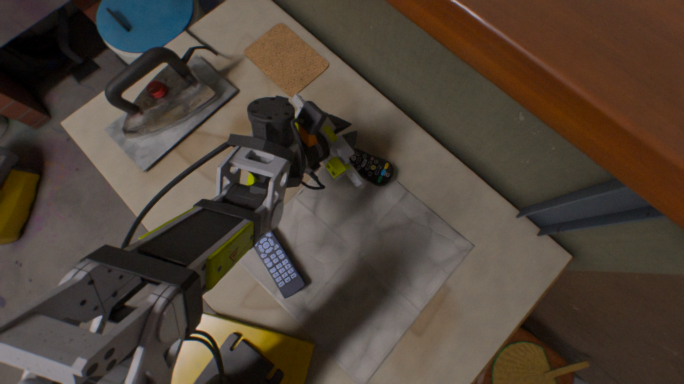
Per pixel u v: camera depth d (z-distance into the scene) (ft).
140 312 0.585
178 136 2.036
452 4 0.322
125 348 0.563
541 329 3.448
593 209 1.466
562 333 3.040
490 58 0.336
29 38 5.419
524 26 0.306
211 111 2.082
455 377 1.675
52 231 4.578
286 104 1.211
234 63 2.226
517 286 1.794
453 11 0.327
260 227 1.085
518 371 2.773
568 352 3.327
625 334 2.126
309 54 2.227
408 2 0.365
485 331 1.733
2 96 4.377
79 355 0.494
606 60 0.294
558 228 1.702
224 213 1.021
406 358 1.703
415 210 1.919
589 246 1.715
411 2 0.362
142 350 0.592
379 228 1.893
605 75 0.290
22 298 4.332
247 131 2.082
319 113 1.260
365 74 2.204
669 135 0.273
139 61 1.675
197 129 2.091
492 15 0.310
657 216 1.137
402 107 2.151
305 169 1.466
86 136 2.089
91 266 0.652
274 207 1.175
